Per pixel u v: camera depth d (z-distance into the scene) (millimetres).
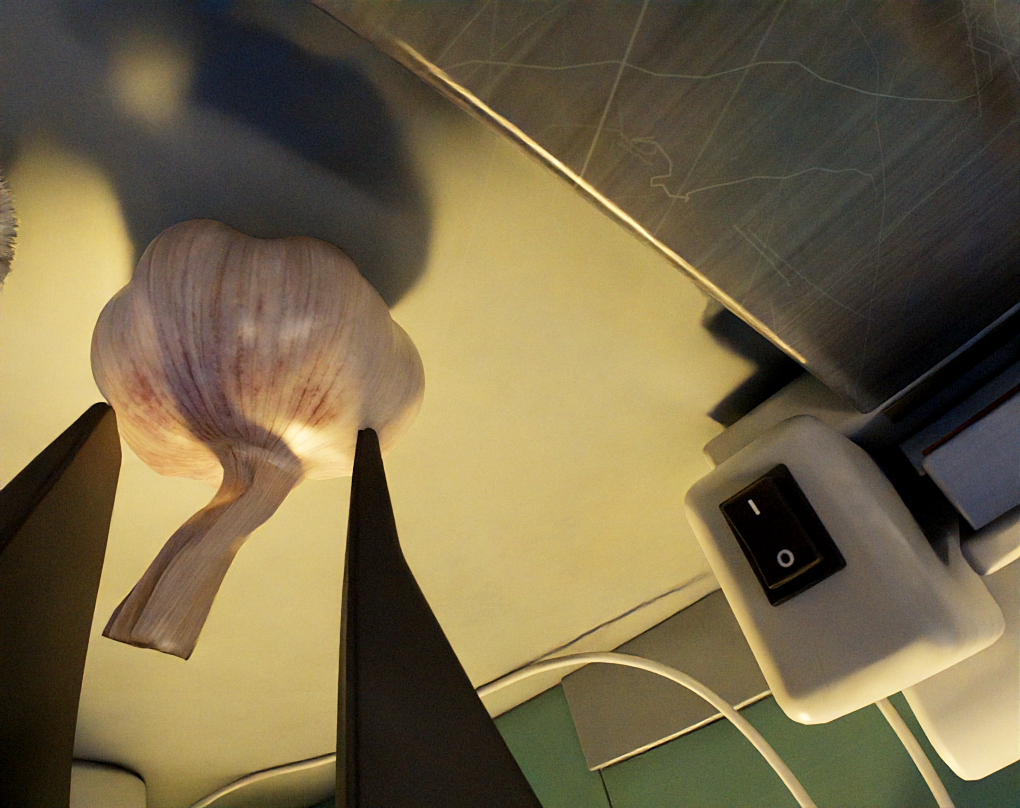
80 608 83
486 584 266
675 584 348
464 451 181
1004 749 165
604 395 180
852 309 122
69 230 96
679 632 393
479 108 69
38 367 115
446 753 56
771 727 343
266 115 93
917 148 92
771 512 133
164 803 476
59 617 76
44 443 130
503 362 155
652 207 87
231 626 229
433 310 135
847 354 135
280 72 89
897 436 184
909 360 147
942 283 125
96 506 86
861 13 71
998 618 160
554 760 446
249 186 101
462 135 106
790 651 126
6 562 63
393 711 59
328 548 202
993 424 138
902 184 97
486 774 55
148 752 339
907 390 162
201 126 91
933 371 158
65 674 78
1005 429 136
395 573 74
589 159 78
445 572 244
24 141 83
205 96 88
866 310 124
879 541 121
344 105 96
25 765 66
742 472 148
